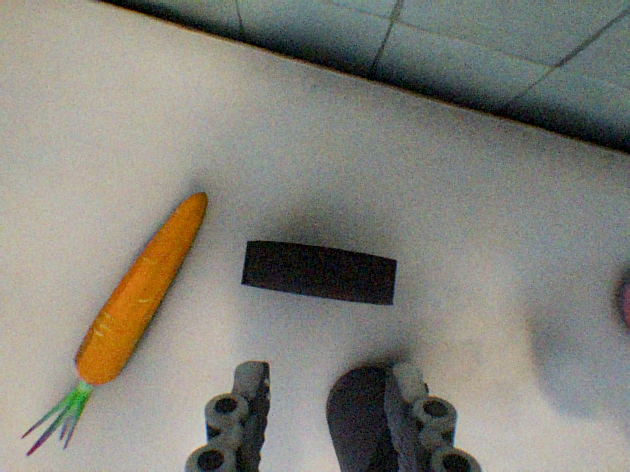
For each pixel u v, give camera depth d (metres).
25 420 0.325
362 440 0.268
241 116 0.347
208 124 0.346
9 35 0.347
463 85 0.372
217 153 0.344
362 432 0.271
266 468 0.327
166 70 0.349
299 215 0.342
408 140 0.350
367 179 0.346
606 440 0.335
